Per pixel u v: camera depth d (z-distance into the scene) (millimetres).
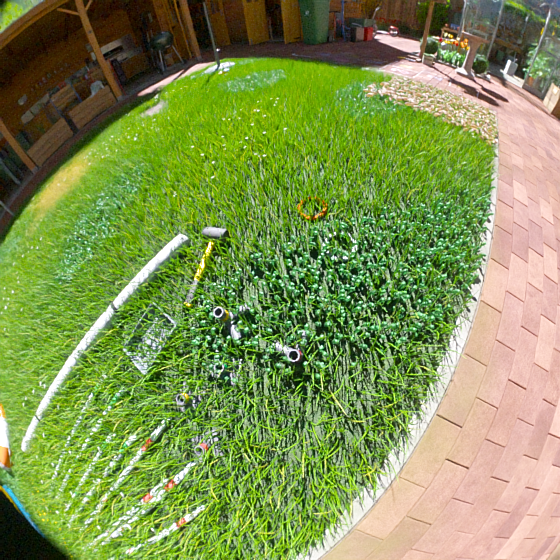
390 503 331
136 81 3641
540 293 608
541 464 275
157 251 766
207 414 478
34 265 683
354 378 535
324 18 2722
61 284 645
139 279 644
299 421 477
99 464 292
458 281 645
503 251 721
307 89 1452
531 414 391
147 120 1524
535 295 607
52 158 1842
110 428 364
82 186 1067
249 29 3386
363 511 325
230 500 339
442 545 207
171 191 926
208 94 1633
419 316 567
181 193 925
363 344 535
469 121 1140
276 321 581
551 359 472
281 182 917
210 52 3984
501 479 299
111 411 414
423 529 261
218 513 290
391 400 464
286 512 328
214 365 514
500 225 791
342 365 555
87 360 502
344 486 372
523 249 720
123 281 650
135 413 437
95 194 924
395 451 417
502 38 3391
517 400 430
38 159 1711
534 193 910
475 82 2116
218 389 502
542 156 1151
